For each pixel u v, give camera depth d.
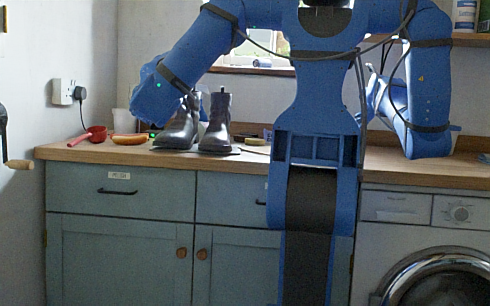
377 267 1.269
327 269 0.984
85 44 1.537
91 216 1.293
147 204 1.273
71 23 1.429
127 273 1.313
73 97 1.410
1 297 1.152
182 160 1.215
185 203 1.263
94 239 1.308
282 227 0.939
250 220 1.253
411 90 0.938
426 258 1.218
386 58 1.742
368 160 1.342
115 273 1.316
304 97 0.928
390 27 0.928
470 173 1.196
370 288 1.278
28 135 1.227
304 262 0.986
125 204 1.279
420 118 0.938
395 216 1.216
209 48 0.911
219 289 1.294
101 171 1.272
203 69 0.919
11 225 1.176
